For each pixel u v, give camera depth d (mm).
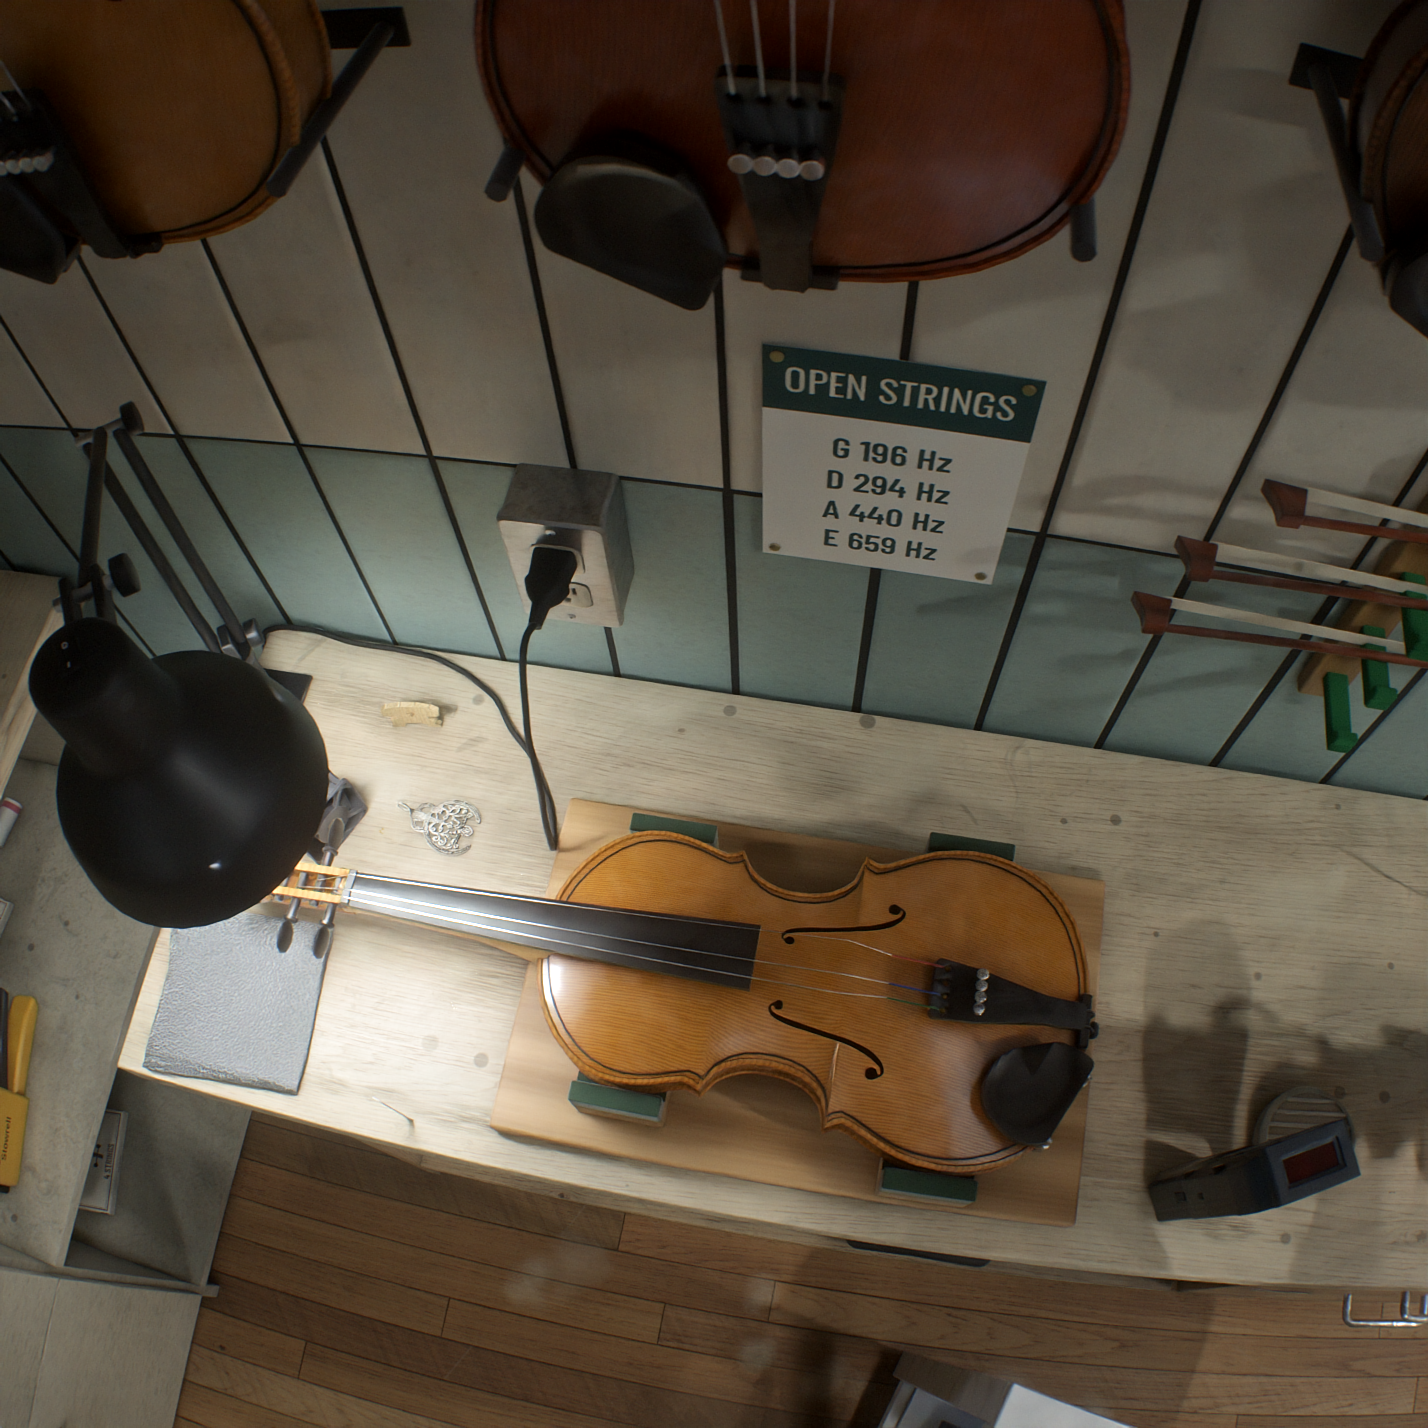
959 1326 1482
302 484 814
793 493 724
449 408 713
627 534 795
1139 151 464
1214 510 659
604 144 367
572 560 745
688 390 662
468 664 971
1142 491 659
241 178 420
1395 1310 1434
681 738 933
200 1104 1547
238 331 677
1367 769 879
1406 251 334
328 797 855
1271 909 848
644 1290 1523
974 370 603
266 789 581
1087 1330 1467
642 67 348
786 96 323
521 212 566
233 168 415
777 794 909
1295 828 876
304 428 754
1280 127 432
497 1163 791
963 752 918
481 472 767
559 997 763
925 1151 710
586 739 936
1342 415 568
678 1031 746
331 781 871
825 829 894
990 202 376
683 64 342
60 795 579
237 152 407
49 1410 1063
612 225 395
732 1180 781
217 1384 1464
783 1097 788
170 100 381
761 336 614
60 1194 1134
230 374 715
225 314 664
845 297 578
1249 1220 746
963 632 829
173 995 843
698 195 377
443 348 664
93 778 546
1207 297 525
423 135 527
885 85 336
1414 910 840
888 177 371
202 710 567
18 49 351
